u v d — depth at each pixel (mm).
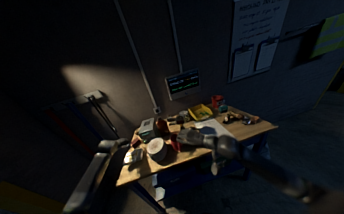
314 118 1349
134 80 753
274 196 784
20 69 584
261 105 1216
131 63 694
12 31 508
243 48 764
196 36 701
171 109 955
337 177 784
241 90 1031
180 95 854
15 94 636
